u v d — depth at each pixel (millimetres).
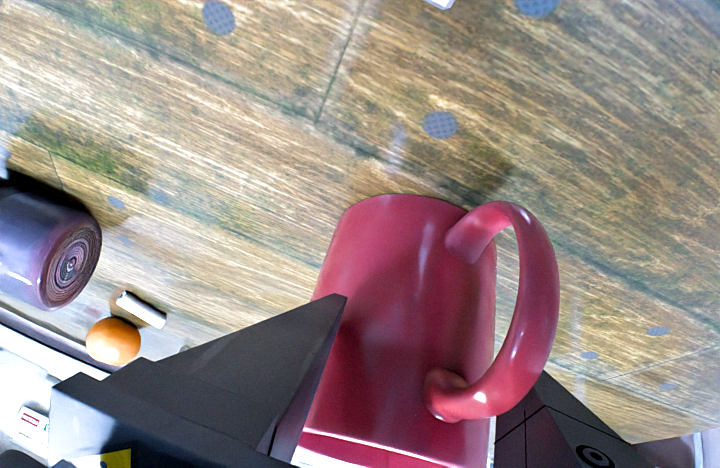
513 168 143
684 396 265
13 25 140
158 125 169
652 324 200
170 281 312
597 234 158
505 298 213
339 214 189
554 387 103
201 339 425
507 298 213
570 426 83
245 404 58
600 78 108
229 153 173
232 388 65
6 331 722
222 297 310
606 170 133
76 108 173
